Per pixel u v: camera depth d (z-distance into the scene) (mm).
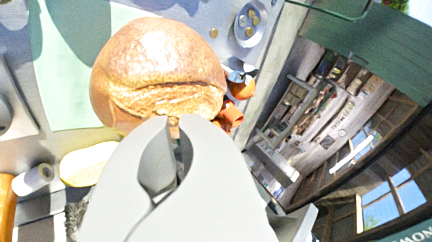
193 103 177
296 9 1532
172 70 132
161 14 179
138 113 138
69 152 208
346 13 1315
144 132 75
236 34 291
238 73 267
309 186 3947
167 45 128
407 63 931
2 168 114
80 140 214
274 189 3544
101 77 121
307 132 4777
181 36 139
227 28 270
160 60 125
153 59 122
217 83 198
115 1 129
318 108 4033
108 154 234
